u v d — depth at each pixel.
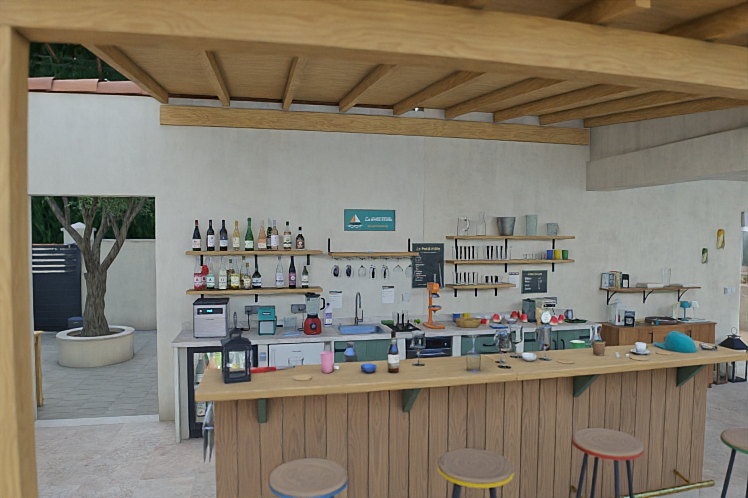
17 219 1.595
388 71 3.059
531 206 5.573
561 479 3.031
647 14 2.128
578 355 3.036
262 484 2.625
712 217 6.153
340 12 1.757
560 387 3.008
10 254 1.548
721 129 4.013
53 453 3.976
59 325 8.877
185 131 4.738
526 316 5.216
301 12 1.726
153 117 4.669
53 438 4.277
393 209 5.218
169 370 4.767
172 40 1.686
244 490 2.604
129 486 3.483
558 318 5.162
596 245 5.777
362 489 2.748
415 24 1.819
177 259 4.756
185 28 1.642
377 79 3.350
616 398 3.102
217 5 1.663
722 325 6.241
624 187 5.273
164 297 4.739
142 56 3.187
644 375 3.145
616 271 5.697
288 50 1.794
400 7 1.805
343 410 2.712
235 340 2.485
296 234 5.003
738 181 6.236
